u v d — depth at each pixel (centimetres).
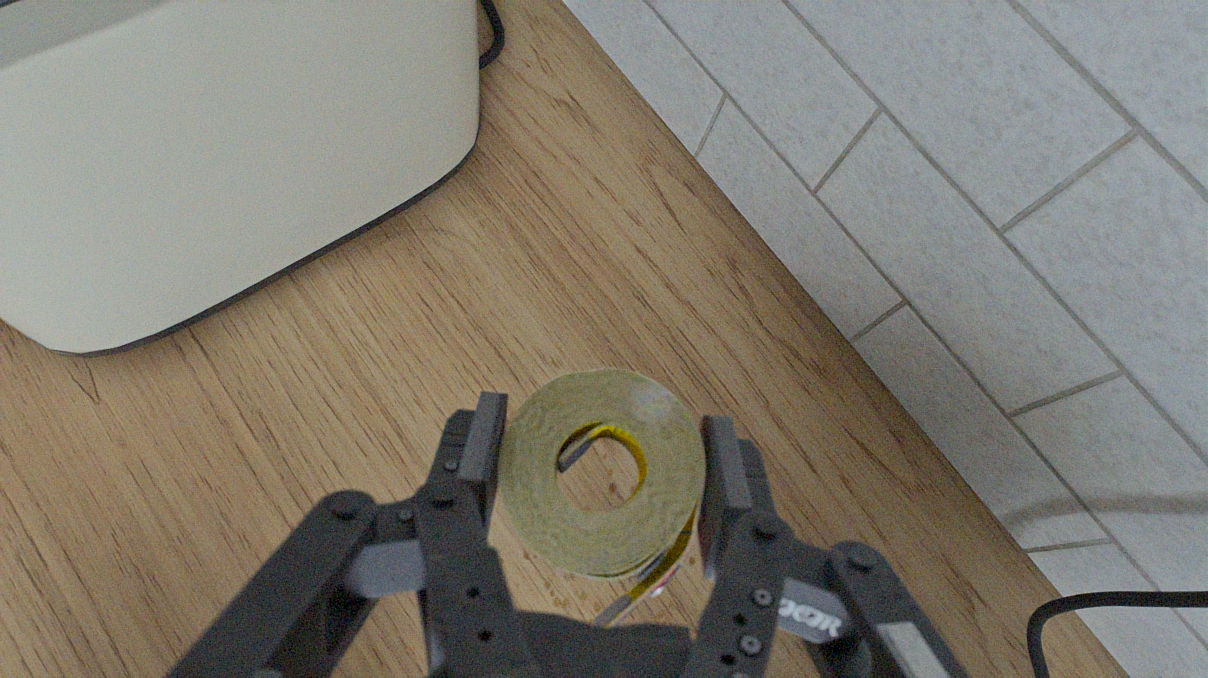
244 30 27.1
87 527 36.7
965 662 40.6
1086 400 33.9
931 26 30.2
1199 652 36.5
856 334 44.9
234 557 37.2
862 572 14.9
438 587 12.8
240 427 39.3
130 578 36.3
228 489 38.2
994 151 30.9
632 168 47.9
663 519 18.0
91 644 35.1
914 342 41.1
